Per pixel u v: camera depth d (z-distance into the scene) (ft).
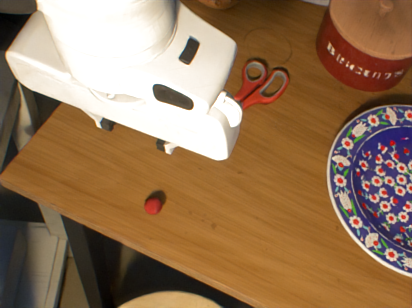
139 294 4.713
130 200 2.445
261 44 3.031
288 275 2.485
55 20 1.174
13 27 5.529
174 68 1.312
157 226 2.425
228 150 1.643
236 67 2.918
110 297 4.235
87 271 3.496
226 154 1.651
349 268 2.578
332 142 2.867
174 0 1.357
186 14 1.361
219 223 2.507
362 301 2.523
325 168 2.786
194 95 1.321
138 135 2.595
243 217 2.551
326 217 2.665
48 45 1.473
